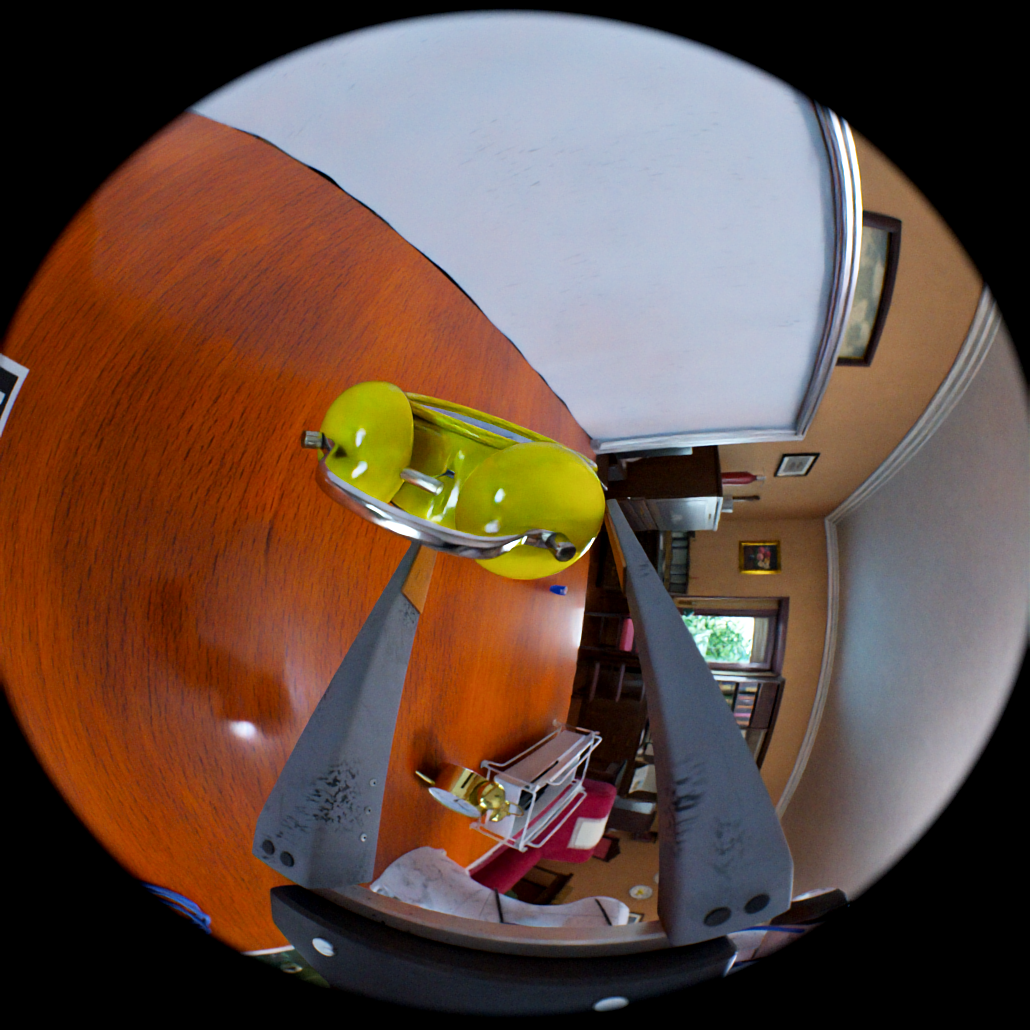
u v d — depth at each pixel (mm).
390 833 279
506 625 562
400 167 214
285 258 211
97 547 100
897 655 895
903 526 1082
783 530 2846
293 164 151
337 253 264
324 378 285
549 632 710
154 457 147
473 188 260
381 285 330
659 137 131
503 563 92
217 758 146
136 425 128
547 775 456
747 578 2957
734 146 98
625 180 217
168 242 88
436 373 427
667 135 124
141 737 88
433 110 122
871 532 1578
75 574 77
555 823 1259
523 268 414
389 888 205
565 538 84
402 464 93
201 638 174
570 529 89
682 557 3459
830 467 1618
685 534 3521
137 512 135
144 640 126
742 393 605
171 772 96
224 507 205
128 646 111
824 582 2375
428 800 356
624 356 597
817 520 2607
